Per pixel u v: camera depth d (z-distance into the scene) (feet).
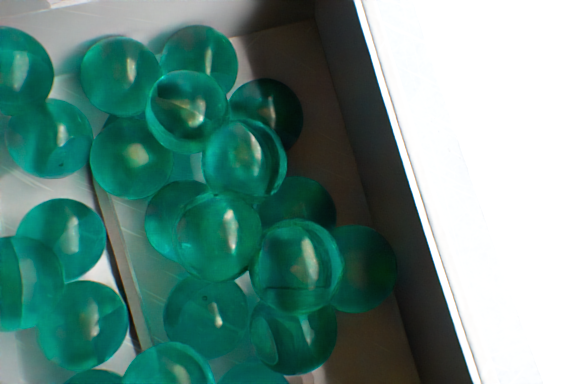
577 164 2.510
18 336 1.686
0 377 1.561
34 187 1.786
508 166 2.514
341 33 1.556
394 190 1.384
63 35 1.700
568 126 2.550
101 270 1.723
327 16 1.692
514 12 2.679
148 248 1.736
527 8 2.682
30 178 1.792
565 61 2.619
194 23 1.782
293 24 1.898
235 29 1.856
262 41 1.885
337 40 1.630
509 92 2.591
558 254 2.424
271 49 1.878
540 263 2.417
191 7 1.712
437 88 1.893
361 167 1.721
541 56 2.627
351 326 1.672
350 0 1.374
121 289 1.709
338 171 1.780
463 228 1.785
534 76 2.606
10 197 1.780
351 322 1.675
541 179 2.498
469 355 1.158
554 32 2.652
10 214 1.768
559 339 2.348
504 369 1.690
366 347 1.658
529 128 2.551
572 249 2.428
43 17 1.617
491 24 2.668
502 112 2.570
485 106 2.579
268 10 1.808
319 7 1.783
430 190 1.236
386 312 1.680
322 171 1.781
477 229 1.784
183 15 1.736
